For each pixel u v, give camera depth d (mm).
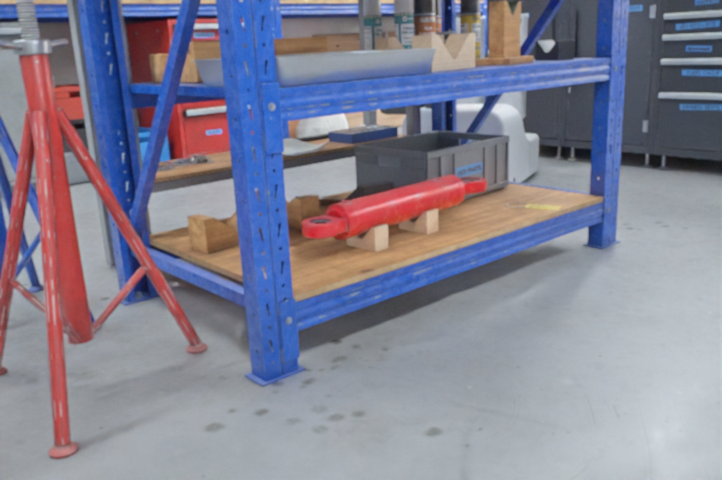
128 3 3576
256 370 1395
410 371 1400
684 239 2184
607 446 1115
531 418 1207
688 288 1772
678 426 1161
